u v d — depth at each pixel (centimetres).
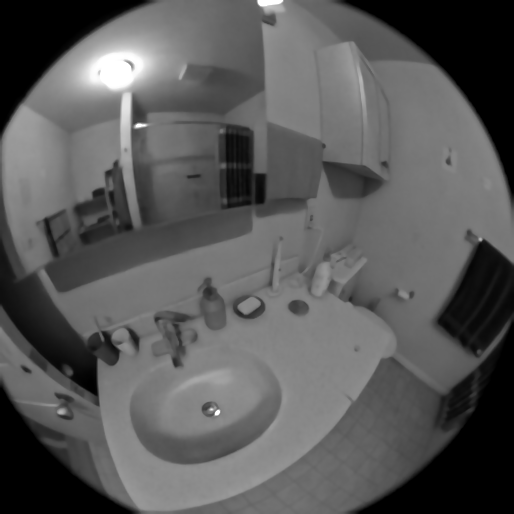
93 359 34.3
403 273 81.2
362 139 37.1
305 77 32.7
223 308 45.6
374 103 31.9
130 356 35.1
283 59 25.4
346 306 54.2
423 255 64.6
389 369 81.8
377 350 35.1
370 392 71.4
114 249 30.6
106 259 30.1
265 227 55.1
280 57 24.6
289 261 68.6
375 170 48.1
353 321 47.4
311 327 47.7
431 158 38.7
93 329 32.4
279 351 41.1
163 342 41.3
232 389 41.3
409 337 76.9
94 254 27.7
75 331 28.2
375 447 29.9
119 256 32.0
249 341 44.6
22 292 13.1
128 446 12.4
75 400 13.7
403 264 80.3
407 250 75.6
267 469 13.1
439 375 40.1
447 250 46.4
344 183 74.2
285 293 63.1
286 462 14.2
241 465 14.2
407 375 68.4
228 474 12.0
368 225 99.8
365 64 18.9
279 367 36.7
